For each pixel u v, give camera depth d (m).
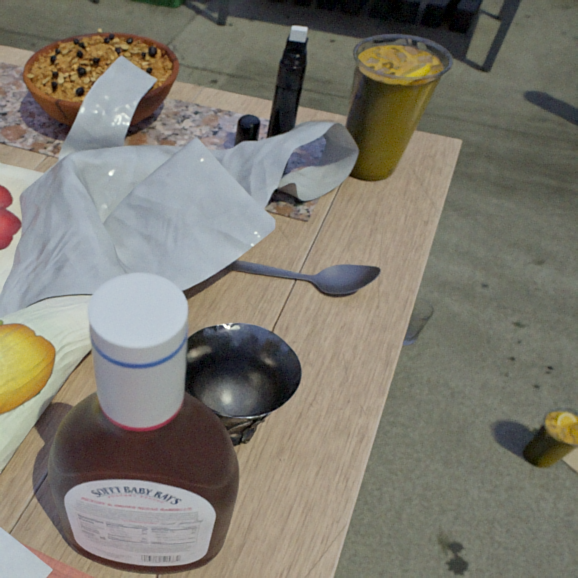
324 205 0.656
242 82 2.321
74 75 0.700
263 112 0.771
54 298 0.503
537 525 1.232
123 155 0.613
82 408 0.311
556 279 1.651
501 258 1.705
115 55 0.711
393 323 0.552
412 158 0.704
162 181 0.557
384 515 1.252
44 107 0.703
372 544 1.215
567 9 2.638
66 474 0.315
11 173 0.690
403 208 0.650
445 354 1.503
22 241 0.581
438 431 1.370
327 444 0.477
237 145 0.638
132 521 0.336
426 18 2.543
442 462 1.322
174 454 0.288
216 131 0.742
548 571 1.175
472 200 1.863
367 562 1.193
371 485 1.293
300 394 0.507
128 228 0.578
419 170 0.690
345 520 0.439
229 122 0.753
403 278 0.586
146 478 0.299
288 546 0.428
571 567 1.179
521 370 1.468
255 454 0.473
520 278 1.656
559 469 1.306
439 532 1.227
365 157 0.655
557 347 1.509
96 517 0.340
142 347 0.222
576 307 1.588
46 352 0.457
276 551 0.426
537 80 2.284
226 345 0.461
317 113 0.767
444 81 2.294
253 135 0.681
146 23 2.642
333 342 0.540
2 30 2.641
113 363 0.233
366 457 0.470
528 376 1.457
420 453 1.337
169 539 0.353
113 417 0.269
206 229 0.534
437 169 0.691
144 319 0.228
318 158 0.703
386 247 0.614
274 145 0.605
